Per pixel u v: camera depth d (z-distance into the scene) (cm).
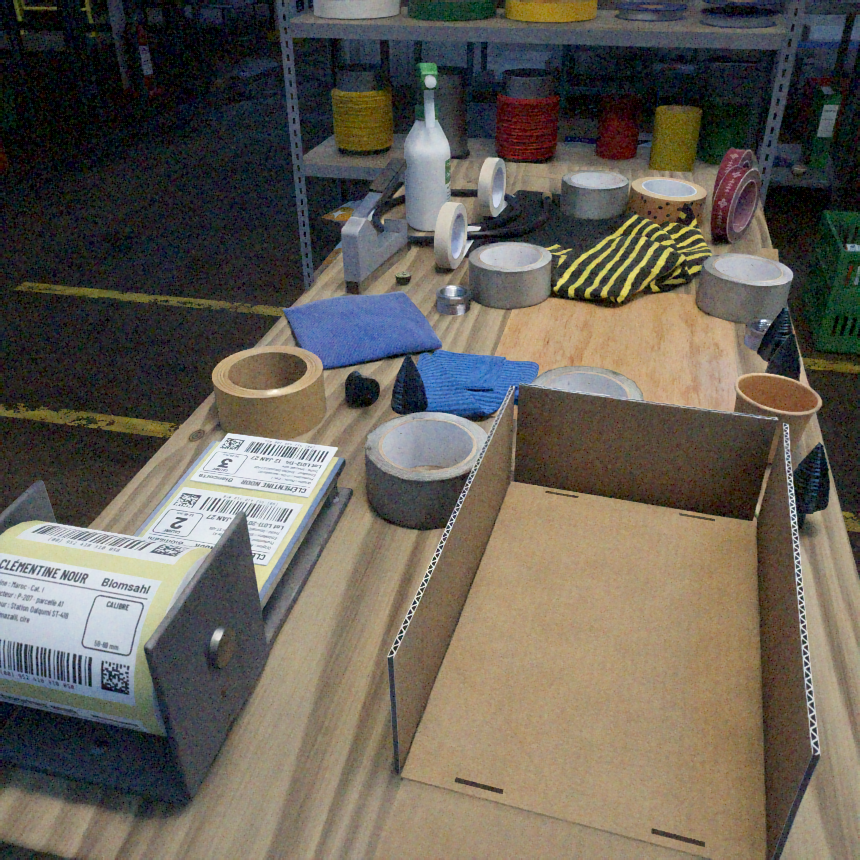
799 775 40.1
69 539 47.8
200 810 47.3
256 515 63.3
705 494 67.8
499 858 44.4
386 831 45.8
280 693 54.2
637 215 117.5
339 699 53.7
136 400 253.4
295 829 46.3
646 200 123.9
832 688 54.1
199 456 70.4
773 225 378.1
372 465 67.7
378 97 276.0
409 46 641.7
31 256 355.1
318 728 51.9
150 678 42.9
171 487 73.1
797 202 405.2
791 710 44.0
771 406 78.0
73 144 513.2
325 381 88.6
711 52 533.3
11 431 239.5
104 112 587.4
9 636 44.6
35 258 353.1
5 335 291.7
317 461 69.2
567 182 129.4
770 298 97.2
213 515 63.3
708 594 60.8
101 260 350.4
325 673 55.5
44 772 49.1
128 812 47.3
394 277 112.2
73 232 379.8
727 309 98.8
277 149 498.3
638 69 537.6
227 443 71.6
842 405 246.8
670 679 54.3
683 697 53.1
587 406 66.7
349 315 98.4
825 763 49.5
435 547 66.1
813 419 81.3
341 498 70.2
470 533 58.7
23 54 595.5
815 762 38.8
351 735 51.4
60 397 255.4
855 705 52.9
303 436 79.7
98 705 44.4
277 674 55.5
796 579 48.3
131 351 280.6
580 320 100.0
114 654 43.3
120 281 331.3
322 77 689.3
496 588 61.5
